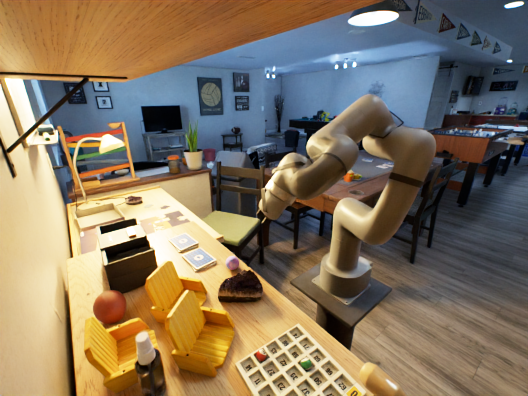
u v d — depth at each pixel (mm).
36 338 338
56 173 1626
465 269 2042
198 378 403
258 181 2159
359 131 544
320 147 539
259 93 6587
